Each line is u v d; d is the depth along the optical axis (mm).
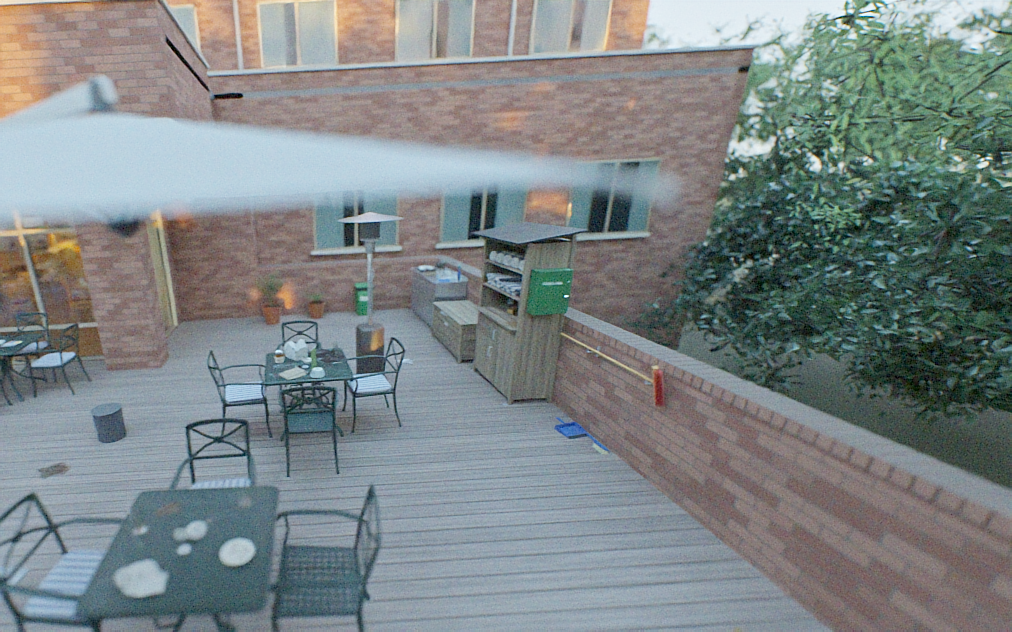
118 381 6461
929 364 5620
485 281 5720
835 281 5029
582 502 3565
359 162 847
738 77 8613
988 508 1882
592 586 2831
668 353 3663
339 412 5215
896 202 6774
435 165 790
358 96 8537
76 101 1791
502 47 11002
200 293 9232
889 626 2236
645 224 9504
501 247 5587
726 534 3088
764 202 7961
